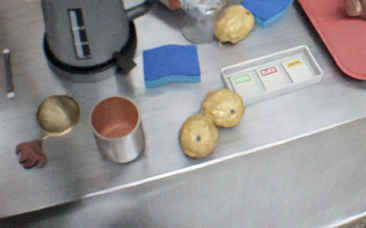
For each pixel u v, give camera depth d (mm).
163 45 921
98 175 767
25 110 799
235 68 939
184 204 993
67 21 774
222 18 958
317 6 1100
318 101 955
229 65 961
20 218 699
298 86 950
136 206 912
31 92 823
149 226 1001
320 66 1006
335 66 1014
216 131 820
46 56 851
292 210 1286
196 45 972
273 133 892
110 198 776
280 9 1039
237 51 985
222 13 973
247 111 908
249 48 996
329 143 1070
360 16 1093
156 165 804
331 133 950
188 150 786
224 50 979
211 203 1044
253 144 870
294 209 1287
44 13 788
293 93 954
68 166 762
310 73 979
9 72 828
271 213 1239
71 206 741
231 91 857
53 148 773
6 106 793
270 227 1316
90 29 801
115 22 841
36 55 872
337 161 1165
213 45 981
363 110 964
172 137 843
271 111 919
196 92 908
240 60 973
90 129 813
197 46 971
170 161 815
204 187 973
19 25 902
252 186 1067
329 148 1090
